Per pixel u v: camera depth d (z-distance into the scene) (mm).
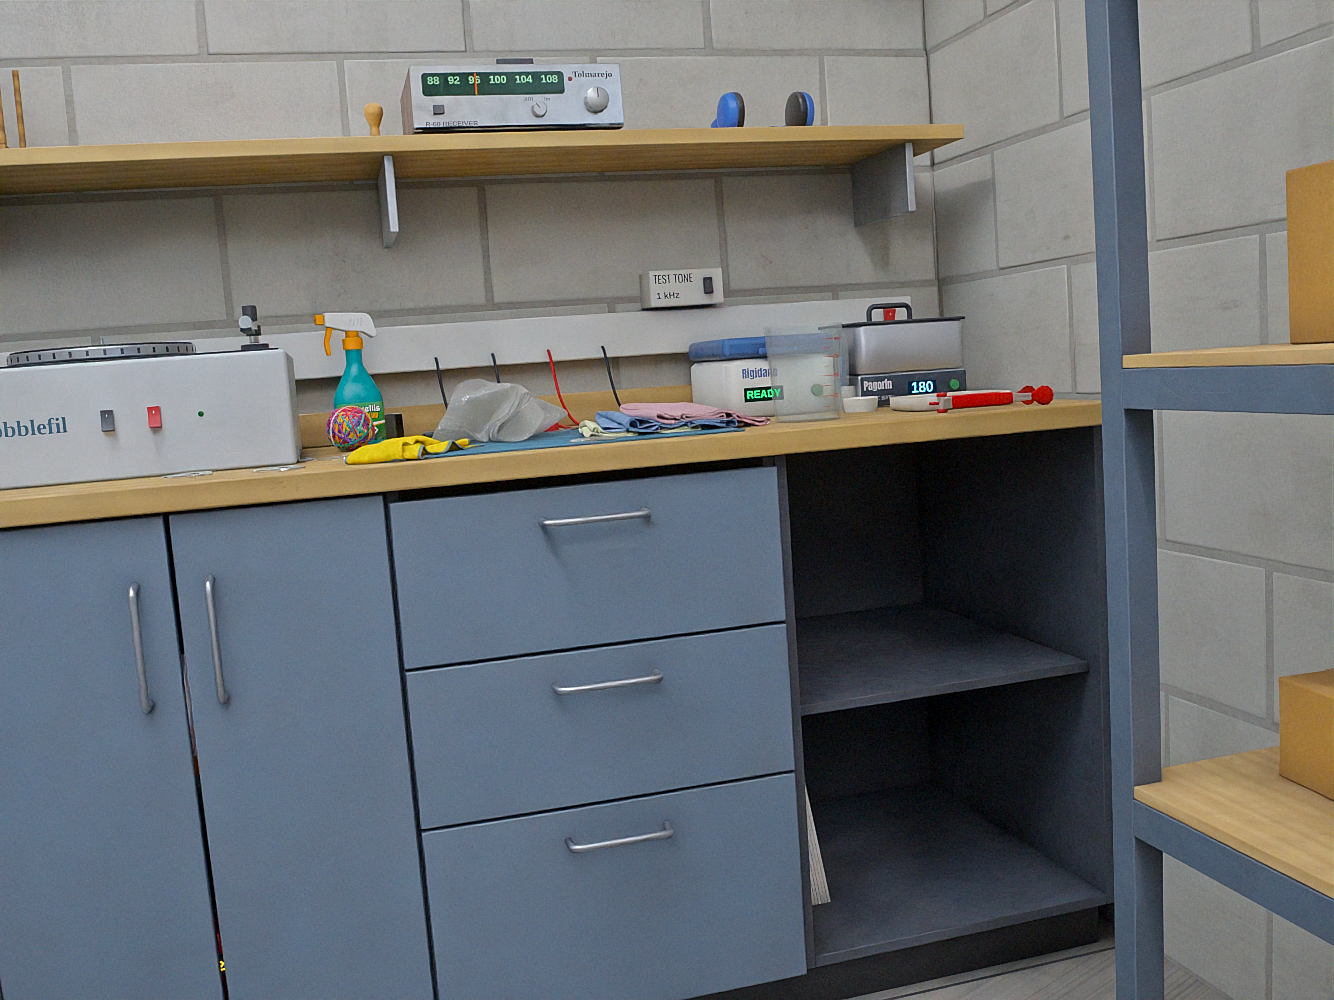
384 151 1914
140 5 2047
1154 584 1189
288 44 2115
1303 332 1119
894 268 2451
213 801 1574
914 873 2113
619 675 1703
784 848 1793
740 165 2313
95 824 1538
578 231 2277
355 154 1918
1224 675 1772
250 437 1699
